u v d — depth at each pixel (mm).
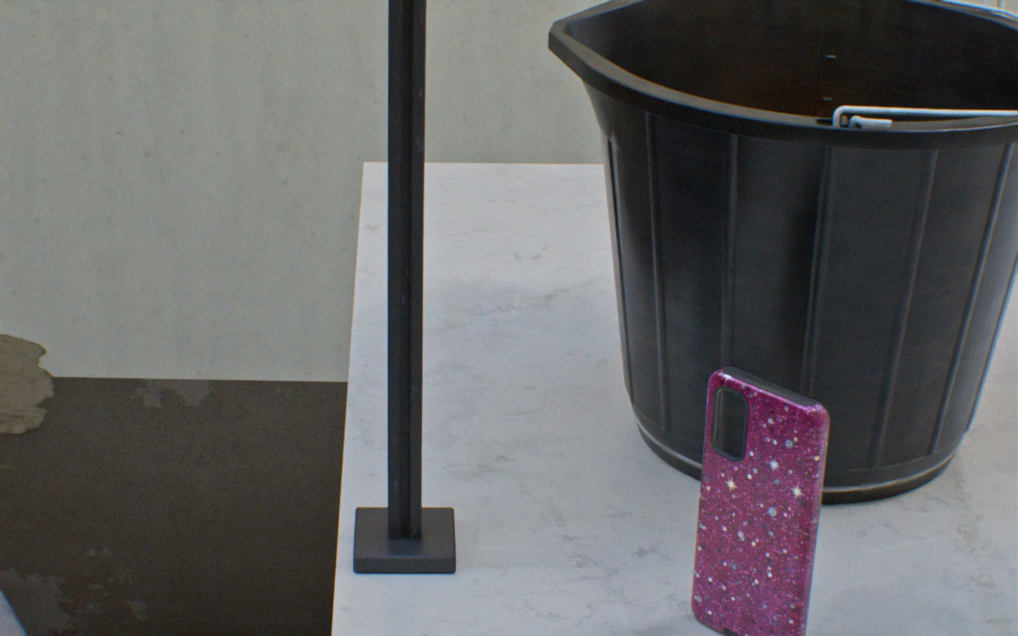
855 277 1102
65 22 2165
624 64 1269
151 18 2166
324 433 2387
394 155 1026
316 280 2303
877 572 1124
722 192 1099
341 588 1093
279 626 2501
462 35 2184
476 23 2179
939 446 1200
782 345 1133
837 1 1326
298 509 2430
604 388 1342
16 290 2298
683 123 1095
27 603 2479
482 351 1393
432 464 1233
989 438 1286
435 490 1202
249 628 2501
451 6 2170
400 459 1102
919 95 1317
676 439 1215
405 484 1113
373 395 1322
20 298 2303
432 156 2243
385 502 1186
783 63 1339
